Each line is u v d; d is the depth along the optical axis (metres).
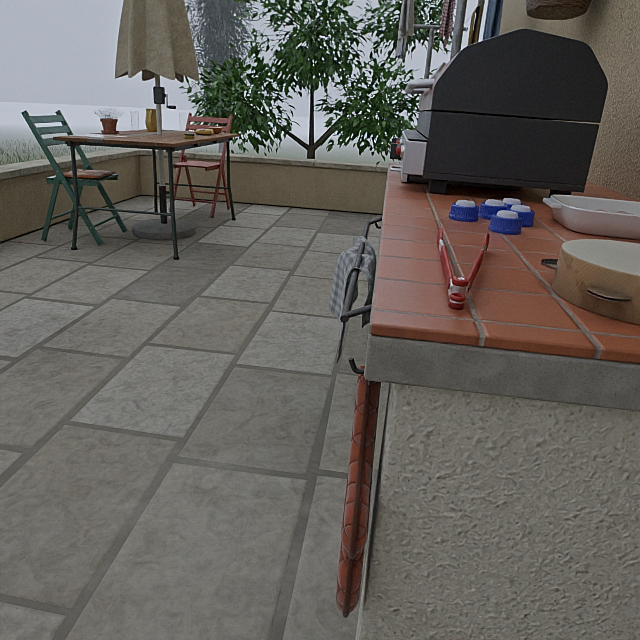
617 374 0.444
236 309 2.617
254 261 3.422
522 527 0.537
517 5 3.136
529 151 1.149
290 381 1.970
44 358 2.018
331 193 5.199
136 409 1.728
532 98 1.106
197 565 1.158
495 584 0.572
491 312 0.503
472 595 0.583
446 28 2.929
